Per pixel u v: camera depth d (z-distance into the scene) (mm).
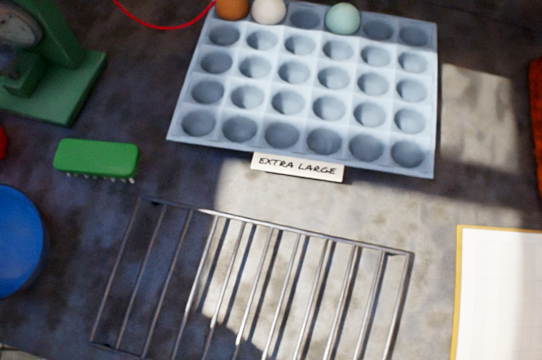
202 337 484
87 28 635
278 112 573
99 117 581
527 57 609
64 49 536
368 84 587
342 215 530
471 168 548
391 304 493
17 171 557
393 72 563
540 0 557
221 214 512
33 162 561
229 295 500
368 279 503
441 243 516
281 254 515
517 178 542
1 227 527
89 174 524
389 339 460
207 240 503
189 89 562
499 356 460
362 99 553
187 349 480
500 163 550
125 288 504
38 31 483
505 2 589
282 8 578
